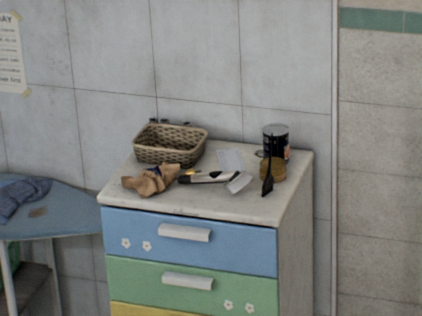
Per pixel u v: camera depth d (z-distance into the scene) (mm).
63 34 4071
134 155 3999
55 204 4198
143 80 4060
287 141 3855
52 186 4306
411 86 3774
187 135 4003
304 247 4021
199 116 4060
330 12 3730
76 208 4168
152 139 4050
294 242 3866
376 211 4034
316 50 3807
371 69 3789
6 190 4256
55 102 4216
